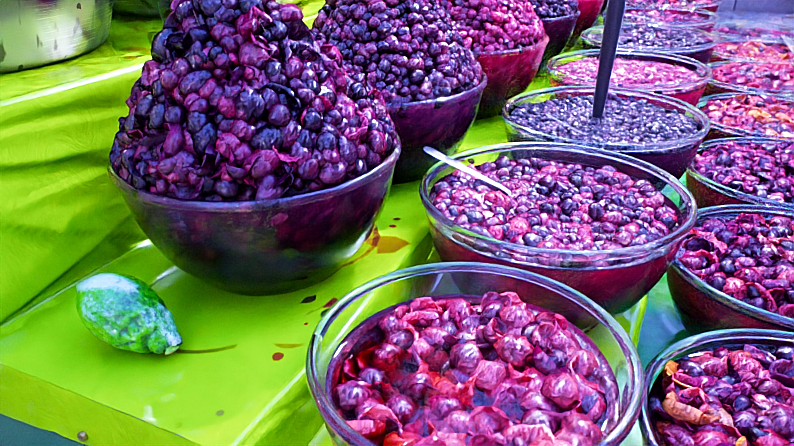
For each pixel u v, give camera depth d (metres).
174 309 0.549
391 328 0.486
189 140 0.465
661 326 0.795
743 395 0.509
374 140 0.516
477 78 0.754
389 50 0.700
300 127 0.473
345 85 0.507
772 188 0.852
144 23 0.819
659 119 0.849
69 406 0.469
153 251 0.644
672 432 0.481
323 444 0.501
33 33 0.574
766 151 0.969
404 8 0.714
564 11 1.173
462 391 0.426
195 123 0.459
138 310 0.475
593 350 0.460
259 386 0.461
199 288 0.580
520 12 0.939
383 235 0.666
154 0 0.838
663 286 0.876
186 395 0.454
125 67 0.599
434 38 0.717
